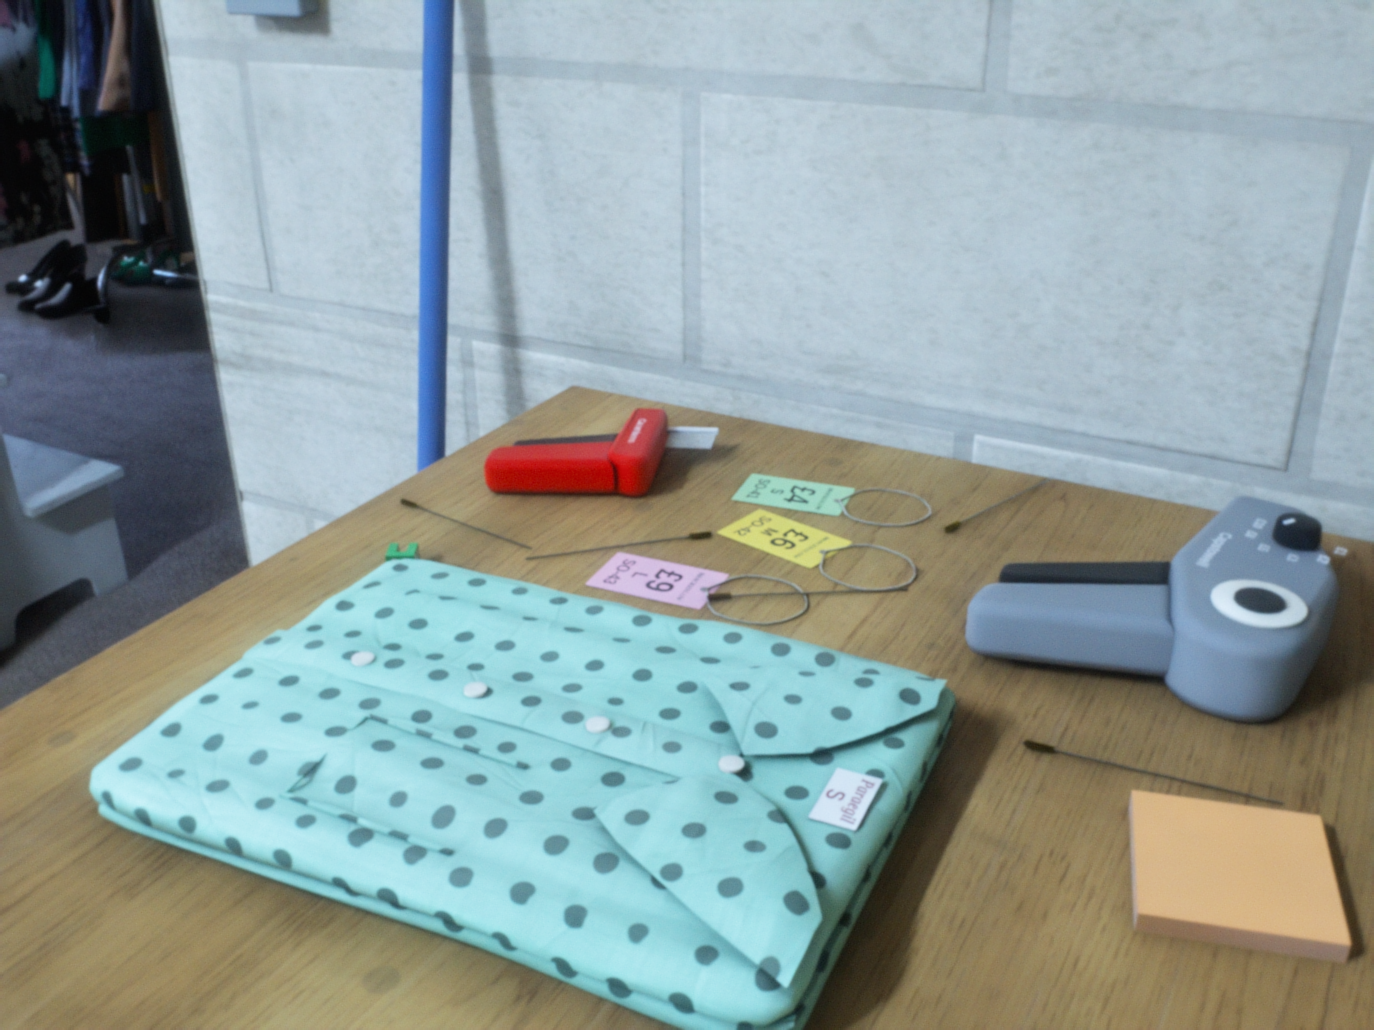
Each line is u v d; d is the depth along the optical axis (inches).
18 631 95.88
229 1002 18.16
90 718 24.40
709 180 38.02
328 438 50.20
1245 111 30.44
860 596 28.37
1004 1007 18.01
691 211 38.76
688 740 21.52
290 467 51.95
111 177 199.66
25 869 20.61
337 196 45.13
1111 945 19.03
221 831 19.94
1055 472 36.37
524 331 43.52
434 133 39.43
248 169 46.71
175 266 187.00
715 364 40.40
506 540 30.88
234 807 20.18
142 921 19.59
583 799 20.32
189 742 21.91
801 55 35.19
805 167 36.42
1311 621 23.97
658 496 32.98
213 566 104.87
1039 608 24.92
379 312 46.41
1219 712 23.93
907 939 19.21
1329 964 18.59
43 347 155.05
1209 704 23.95
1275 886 19.57
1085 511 32.03
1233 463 33.92
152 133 142.93
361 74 42.57
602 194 39.96
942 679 25.43
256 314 49.44
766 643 24.34
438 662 23.50
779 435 36.48
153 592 101.09
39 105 163.49
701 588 28.70
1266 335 32.22
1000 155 33.68
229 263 49.08
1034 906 19.79
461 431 46.68
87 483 95.93
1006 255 34.64
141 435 129.83
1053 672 25.61
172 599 100.09
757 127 36.64
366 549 30.52
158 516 113.20
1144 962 18.71
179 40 45.96
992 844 21.08
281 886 20.30
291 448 51.47
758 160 37.03
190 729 22.08
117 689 25.28
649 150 38.57
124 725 24.19
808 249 37.37
